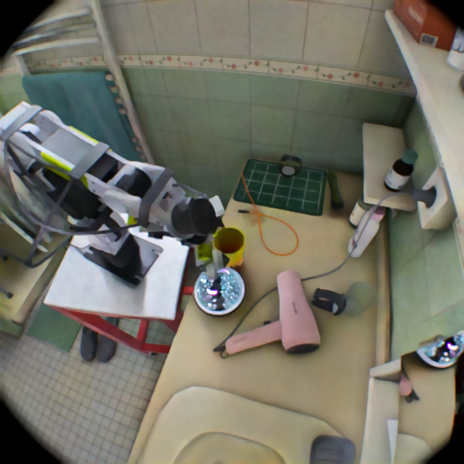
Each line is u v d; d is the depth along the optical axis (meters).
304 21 0.593
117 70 0.776
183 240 0.500
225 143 0.985
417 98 0.644
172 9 0.640
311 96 0.751
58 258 1.663
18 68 0.827
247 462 0.550
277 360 0.581
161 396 0.542
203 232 0.415
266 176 0.923
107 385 1.266
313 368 0.568
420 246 0.513
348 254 0.734
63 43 0.700
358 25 0.565
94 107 0.873
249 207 0.846
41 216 1.519
